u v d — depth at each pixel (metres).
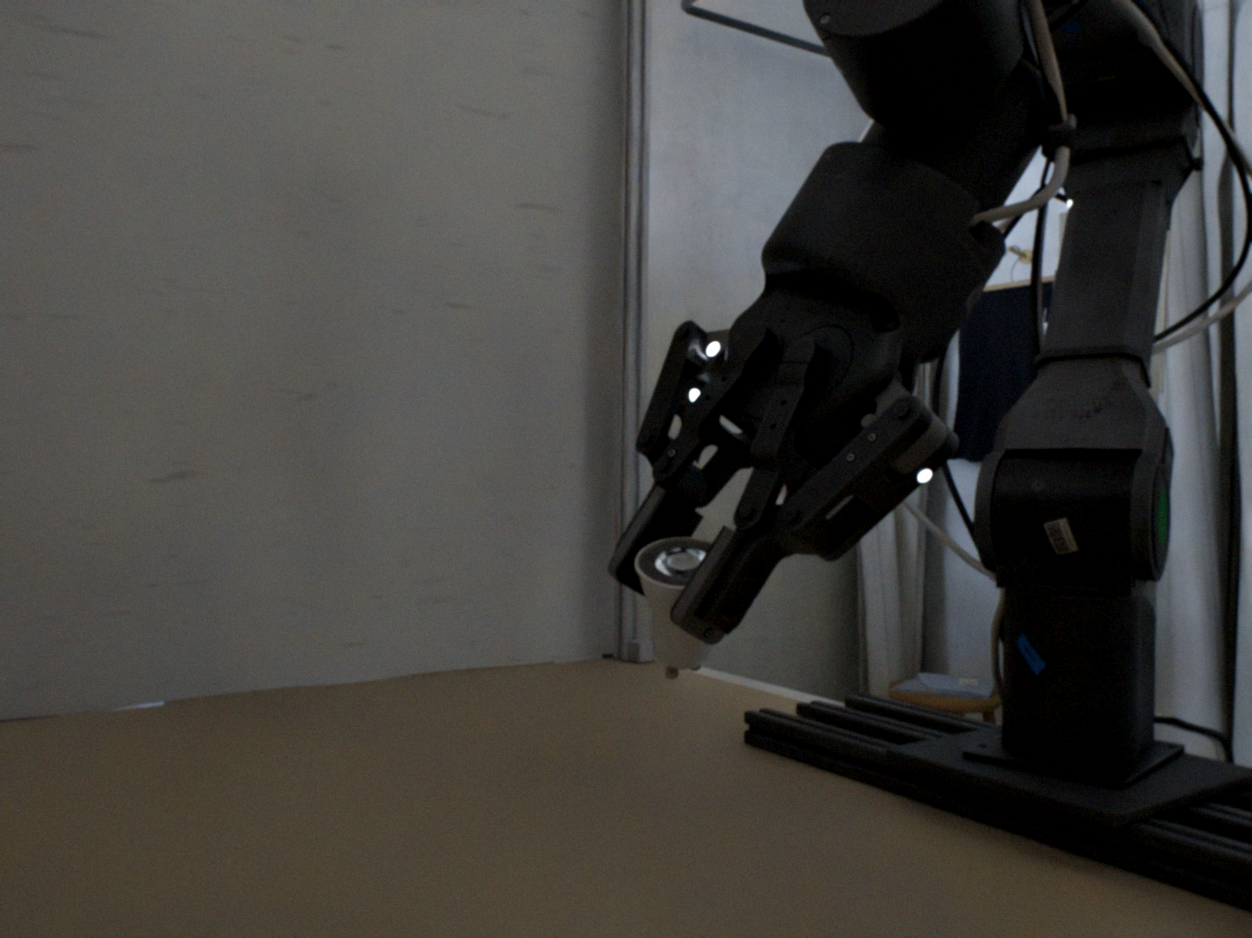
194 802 0.537
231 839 0.485
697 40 3.039
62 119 0.718
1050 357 0.574
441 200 0.885
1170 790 0.490
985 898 0.430
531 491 0.926
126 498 0.743
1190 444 2.381
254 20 0.798
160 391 0.758
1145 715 0.551
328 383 0.829
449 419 0.892
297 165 0.819
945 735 0.611
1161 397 2.800
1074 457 0.537
